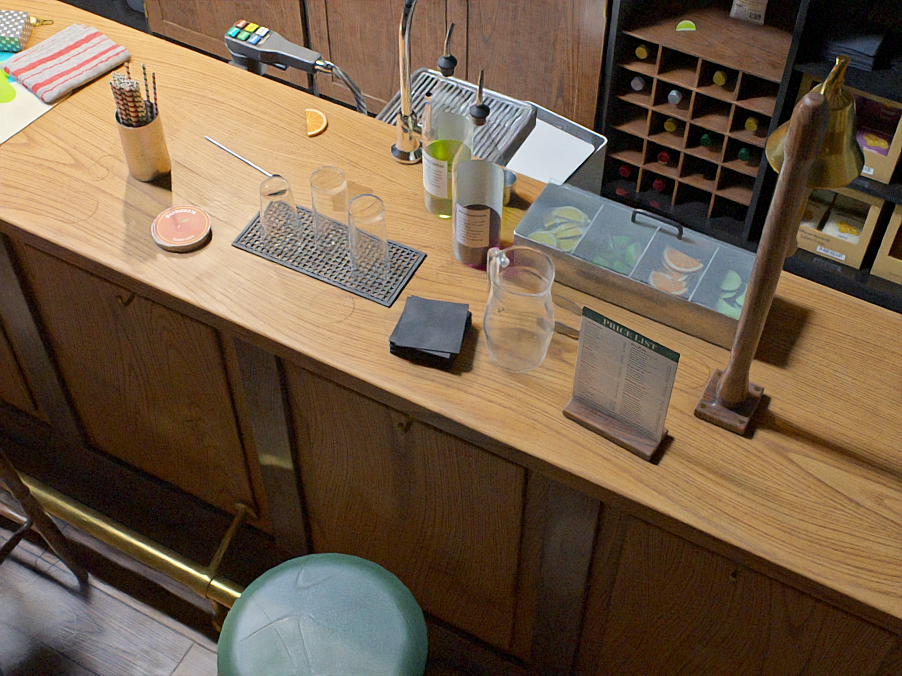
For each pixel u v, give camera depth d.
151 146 2.184
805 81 3.069
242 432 2.546
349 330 2.031
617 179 3.618
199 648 2.843
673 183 3.607
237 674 2.004
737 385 1.869
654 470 1.864
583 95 3.360
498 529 2.279
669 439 1.898
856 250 3.360
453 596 2.568
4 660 2.828
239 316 2.050
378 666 2.007
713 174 3.481
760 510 1.822
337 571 2.111
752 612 2.056
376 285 2.085
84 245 2.148
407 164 2.266
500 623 2.548
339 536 2.635
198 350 2.363
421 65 3.588
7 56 2.451
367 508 2.479
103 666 2.818
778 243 1.635
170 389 2.539
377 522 2.501
